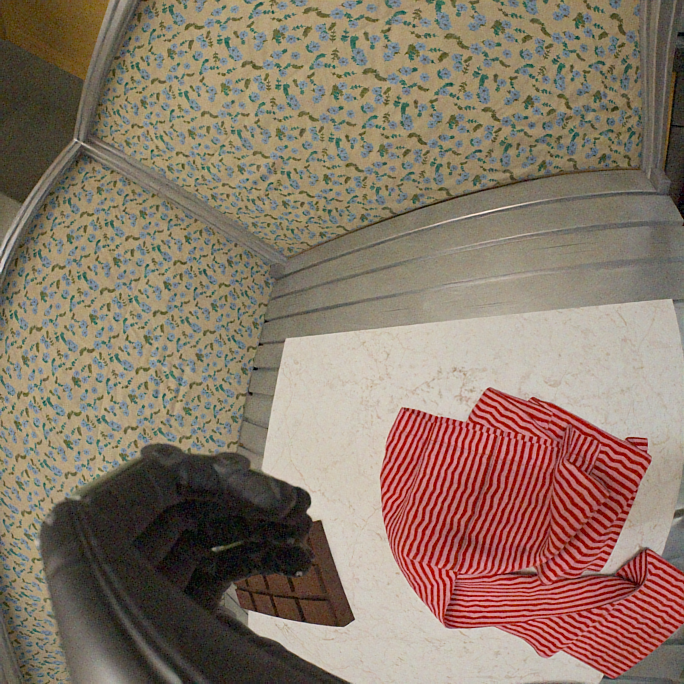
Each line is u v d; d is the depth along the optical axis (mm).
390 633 190
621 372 166
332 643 215
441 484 227
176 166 348
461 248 338
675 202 177
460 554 174
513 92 176
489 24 100
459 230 345
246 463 67
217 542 70
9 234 128
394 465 265
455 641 143
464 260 326
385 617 207
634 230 174
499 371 255
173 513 55
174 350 419
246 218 493
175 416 406
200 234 467
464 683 85
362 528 283
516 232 287
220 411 483
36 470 163
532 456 188
